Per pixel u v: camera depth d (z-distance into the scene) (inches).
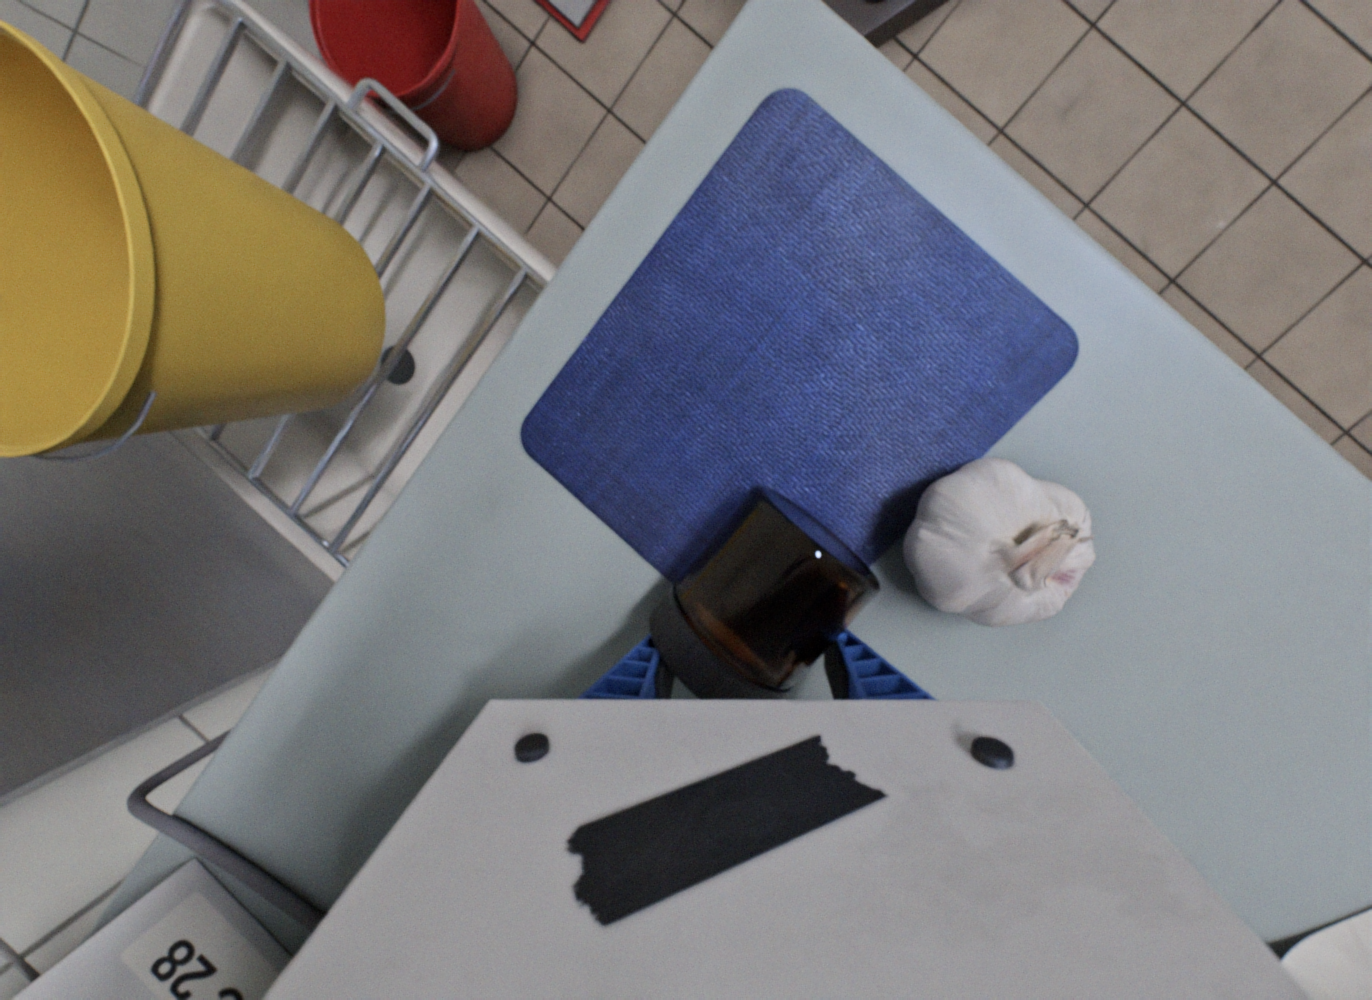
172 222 13.90
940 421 6.96
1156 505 6.76
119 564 20.02
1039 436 6.85
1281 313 35.94
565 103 41.05
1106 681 7.20
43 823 14.36
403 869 2.80
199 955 9.57
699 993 2.16
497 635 8.58
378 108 28.77
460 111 37.01
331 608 9.01
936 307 6.75
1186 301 36.69
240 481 26.71
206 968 9.52
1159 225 36.23
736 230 6.98
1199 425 6.54
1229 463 6.56
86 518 20.48
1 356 17.47
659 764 3.44
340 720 9.36
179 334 14.54
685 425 7.50
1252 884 7.32
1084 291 6.51
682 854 2.77
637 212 7.19
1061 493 5.85
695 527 7.72
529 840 2.93
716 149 6.91
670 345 7.36
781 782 3.21
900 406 7.01
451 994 2.21
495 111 39.44
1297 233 35.10
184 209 14.28
